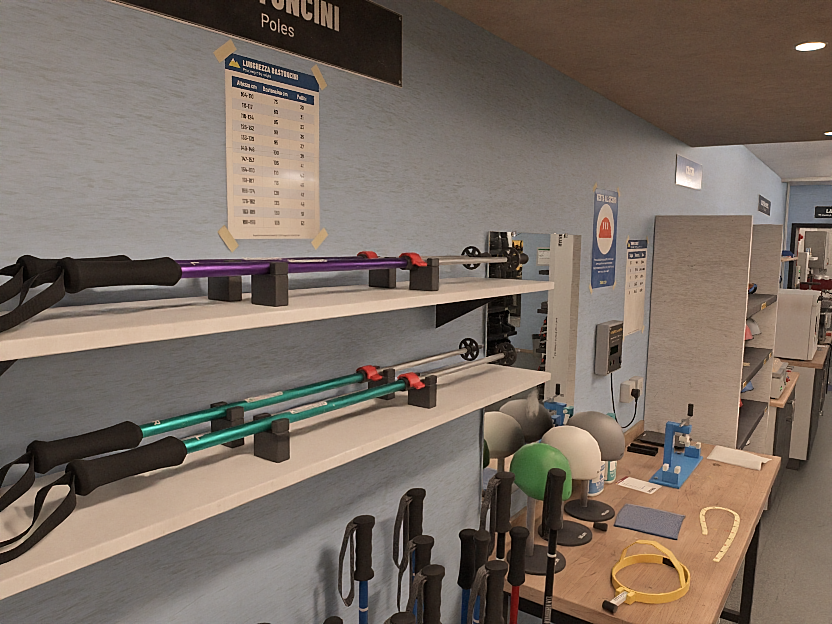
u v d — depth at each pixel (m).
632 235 2.732
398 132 1.359
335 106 1.198
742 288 2.788
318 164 1.173
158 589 0.963
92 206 0.838
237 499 0.771
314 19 1.129
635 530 1.992
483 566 1.120
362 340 1.316
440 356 1.408
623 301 2.699
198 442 0.786
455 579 1.712
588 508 2.132
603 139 2.361
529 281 1.484
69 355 0.828
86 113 0.820
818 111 2.465
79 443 0.758
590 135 2.253
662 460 2.652
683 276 2.933
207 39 0.959
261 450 0.891
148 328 0.657
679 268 2.941
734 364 2.832
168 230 0.933
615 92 2.265
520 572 1.384
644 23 1.538
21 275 0.683
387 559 1.448
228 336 1.038
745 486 2.367
